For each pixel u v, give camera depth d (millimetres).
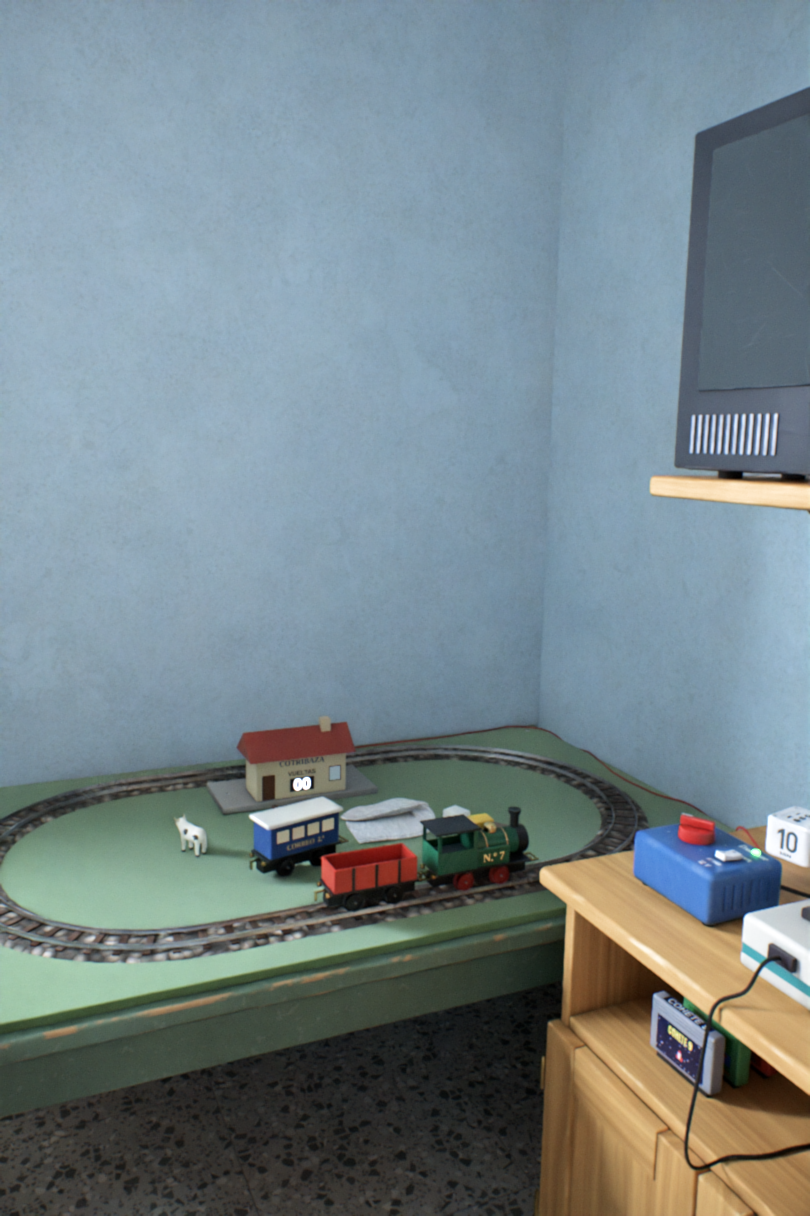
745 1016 849
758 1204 881
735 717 1520
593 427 1827
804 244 826
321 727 1580
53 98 1506
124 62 1538
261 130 1640
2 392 1544
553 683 2002
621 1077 1068
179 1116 1607
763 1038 822
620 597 1777
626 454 1739
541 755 1824
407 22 1710
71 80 1512
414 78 1732
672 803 1593
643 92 1645
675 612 1639
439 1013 1910
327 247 1717
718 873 992
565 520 1930
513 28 1792
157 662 1714
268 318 1695
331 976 1092
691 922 1015
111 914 1189
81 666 1662
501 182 1831
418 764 1761
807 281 825
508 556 1969
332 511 1801
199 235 1626
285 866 1294
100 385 1601
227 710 1781
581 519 1879
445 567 1915
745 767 1506
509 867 1277
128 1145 1539
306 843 1303
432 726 1962
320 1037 1155
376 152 1725
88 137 1535
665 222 1611
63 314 1561
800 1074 782
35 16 1478
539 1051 1796
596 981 1170
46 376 1566
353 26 1673
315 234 1705
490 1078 1718
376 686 1896
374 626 1873
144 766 1735
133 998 1016
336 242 1722
